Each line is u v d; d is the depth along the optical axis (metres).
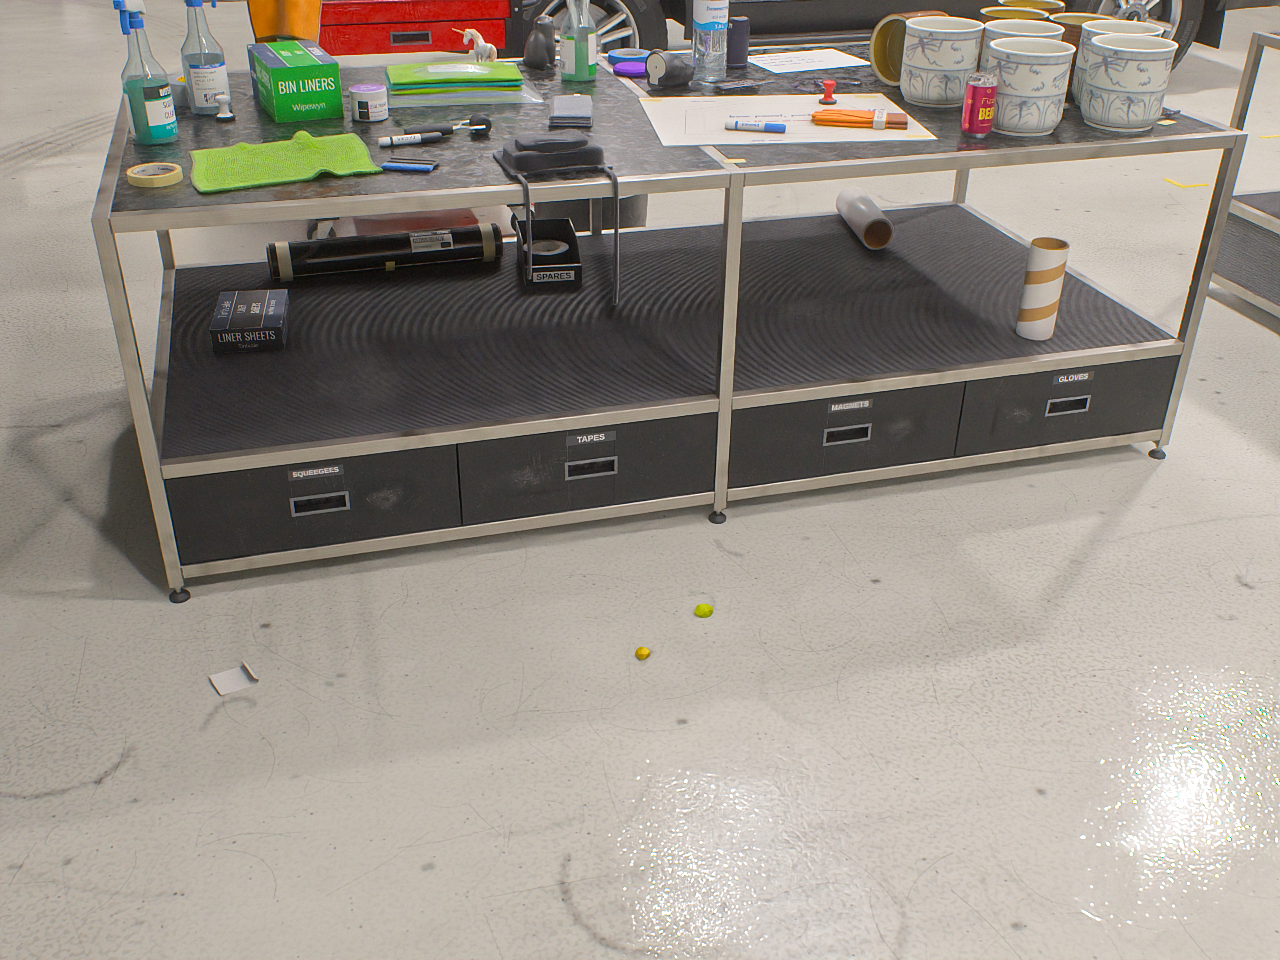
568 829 2.074
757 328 3.087
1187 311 3.014
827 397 2.822
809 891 1.968
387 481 2.617
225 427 2.603
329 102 2.802
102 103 6.212
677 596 2.650
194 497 2.513
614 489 2.786
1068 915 1.935
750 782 2.174
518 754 2.227
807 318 3.146
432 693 2.368
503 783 2.164
